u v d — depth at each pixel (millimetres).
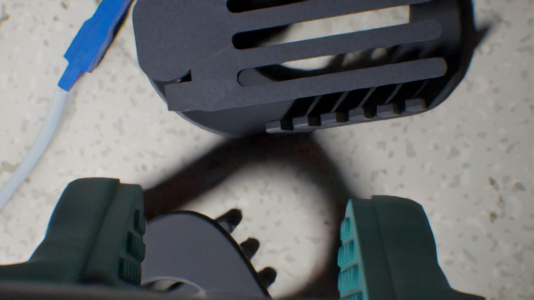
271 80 328
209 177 337
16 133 349
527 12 317
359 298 142
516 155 319
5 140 349
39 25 346
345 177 328
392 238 153
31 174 348
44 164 347
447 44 317
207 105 307
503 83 319
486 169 320
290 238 332
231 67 305
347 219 167
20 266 137
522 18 317
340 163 329
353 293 153
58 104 339
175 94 308
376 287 139
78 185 165
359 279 147
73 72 338
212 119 330
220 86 306
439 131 323
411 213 163
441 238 323
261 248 334
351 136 328
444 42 318
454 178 322
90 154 344
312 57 301
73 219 153
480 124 320
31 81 347
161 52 309
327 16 299
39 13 346
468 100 321
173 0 308
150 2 309
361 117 305
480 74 320
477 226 321
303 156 331
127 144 342
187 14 307
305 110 326
